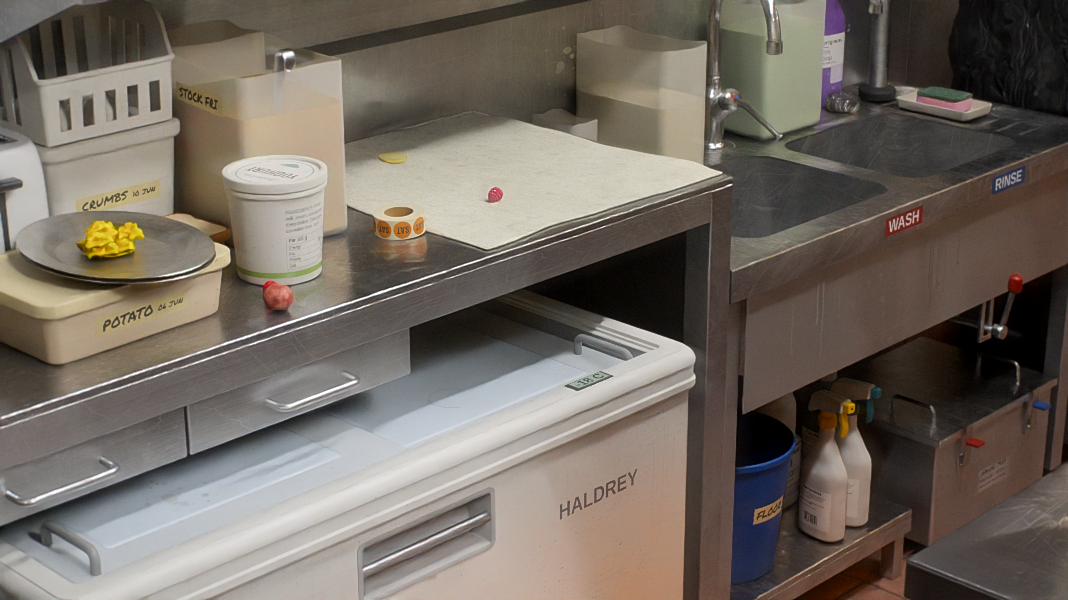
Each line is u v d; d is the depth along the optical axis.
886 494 3.631
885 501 3.540
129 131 2.474
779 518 3.260
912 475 3.574
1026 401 3.724
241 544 2.145
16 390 2.067
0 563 2.088
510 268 2.515
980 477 3.661
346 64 2.962
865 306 3.198
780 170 3.472
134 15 2.536
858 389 3.362
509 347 2.766
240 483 2.294
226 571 2.137
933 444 3.514
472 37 3.144
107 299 2.134
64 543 2.153
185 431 2.223
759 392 3.033
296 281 2.380
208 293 2.259
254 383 2.271
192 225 2.480
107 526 2.189
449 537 2.404
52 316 2.090
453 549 2.446
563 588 2.599
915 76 4.183
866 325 3.215
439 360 2.720
